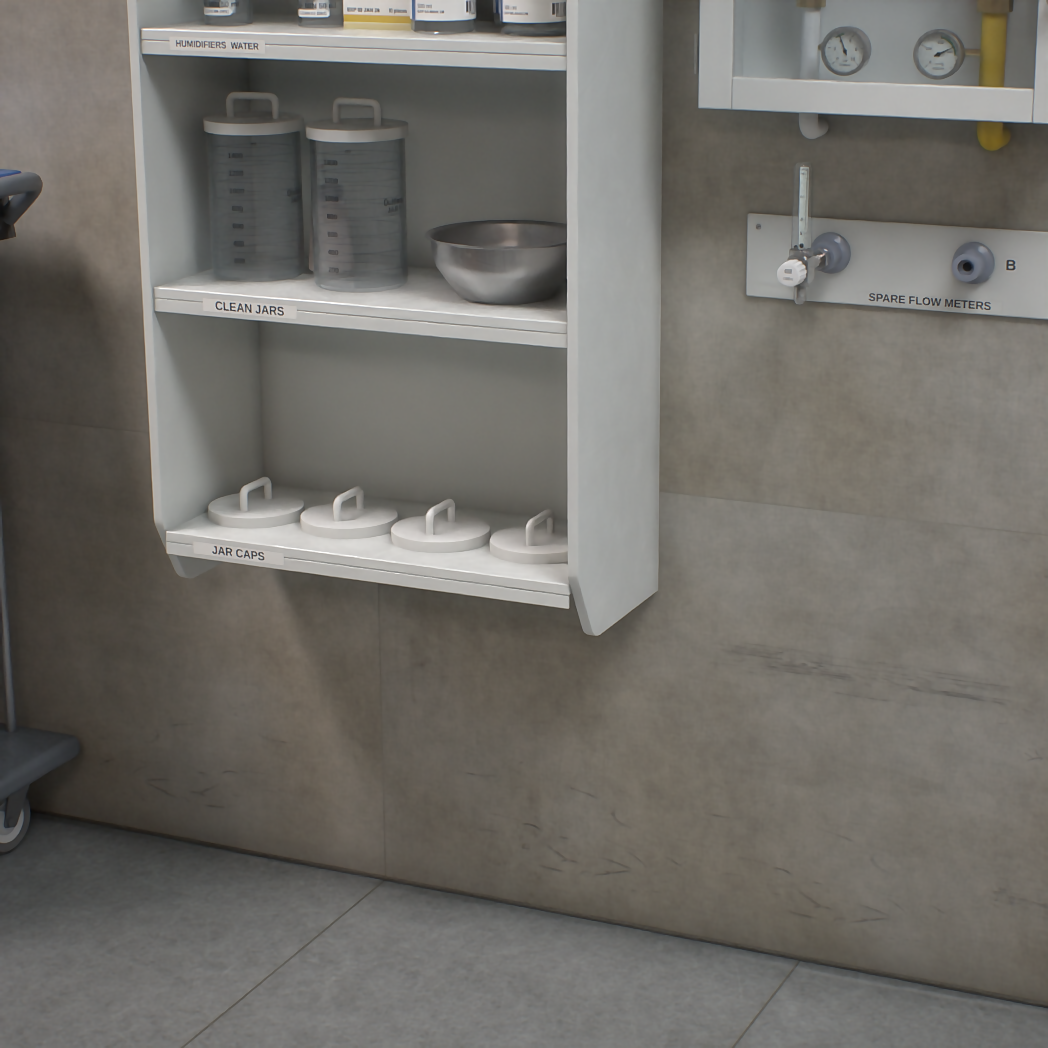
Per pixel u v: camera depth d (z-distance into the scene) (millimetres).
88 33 3210
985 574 2883
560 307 2832
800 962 3114
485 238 2965
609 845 3199
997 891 2983
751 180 2878
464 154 3022
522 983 3064
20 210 3186
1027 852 2953
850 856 3055
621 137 2795
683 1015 2980
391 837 3342
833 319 2880
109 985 3067
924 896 3026
